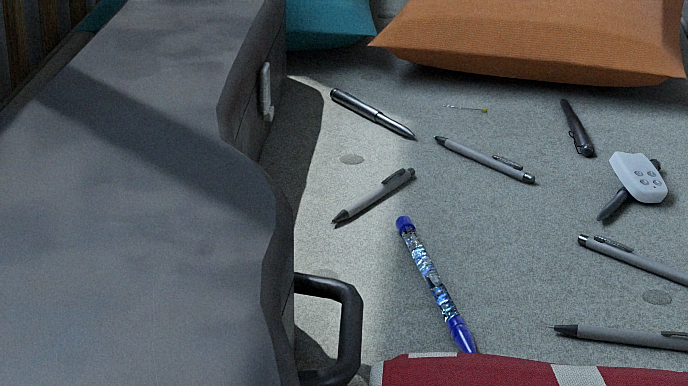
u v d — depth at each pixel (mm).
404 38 1391
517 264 1037
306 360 902
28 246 774
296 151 1242
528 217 1116
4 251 768
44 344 673
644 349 921
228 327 691
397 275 1017
